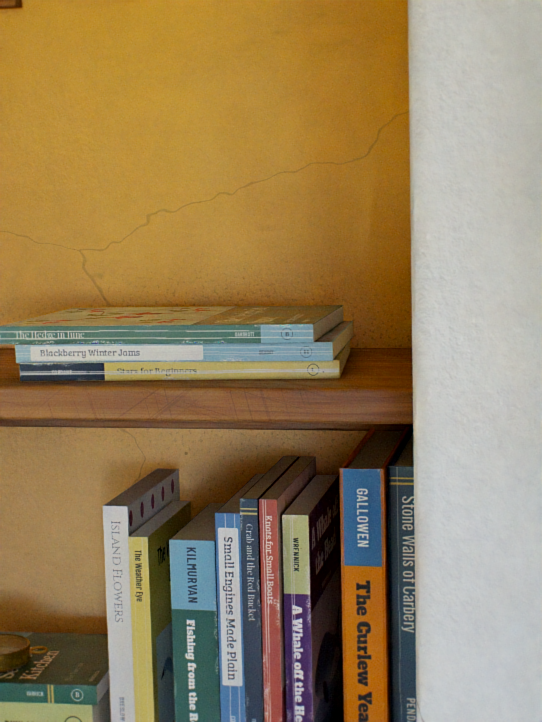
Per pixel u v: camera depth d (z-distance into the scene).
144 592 0.908
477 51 0.539
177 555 0.895
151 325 0.855
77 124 1.046
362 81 0.996
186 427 1.036
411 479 0.841
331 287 1.019
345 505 0.842
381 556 0.842
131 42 1.029
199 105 1.024
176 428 1.039
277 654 0.877
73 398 0.839
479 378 0.555
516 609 0.564
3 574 1.107
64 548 1.093
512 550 0.561
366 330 1.018
